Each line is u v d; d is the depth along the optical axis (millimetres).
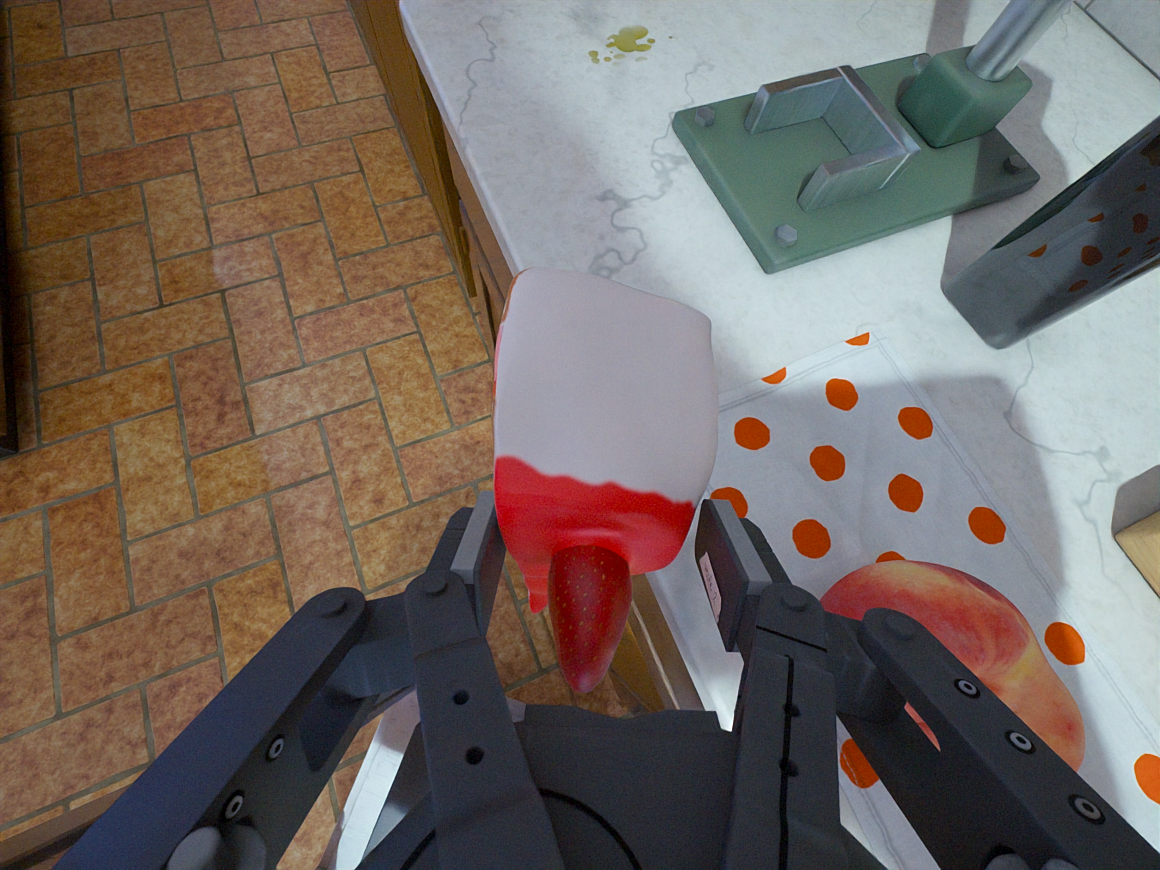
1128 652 253
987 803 68
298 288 1315
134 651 995
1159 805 229
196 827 58
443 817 55
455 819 54
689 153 350
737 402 285
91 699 961
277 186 1427
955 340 314
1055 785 65
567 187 333
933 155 352
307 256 1352
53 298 1251
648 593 347
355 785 831
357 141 1509
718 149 337
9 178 1367
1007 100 329
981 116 334
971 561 263
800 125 352
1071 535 273
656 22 402
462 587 97
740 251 325
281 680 76
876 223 325
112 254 1308
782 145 343
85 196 1365
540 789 63
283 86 1566
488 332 798
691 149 345
